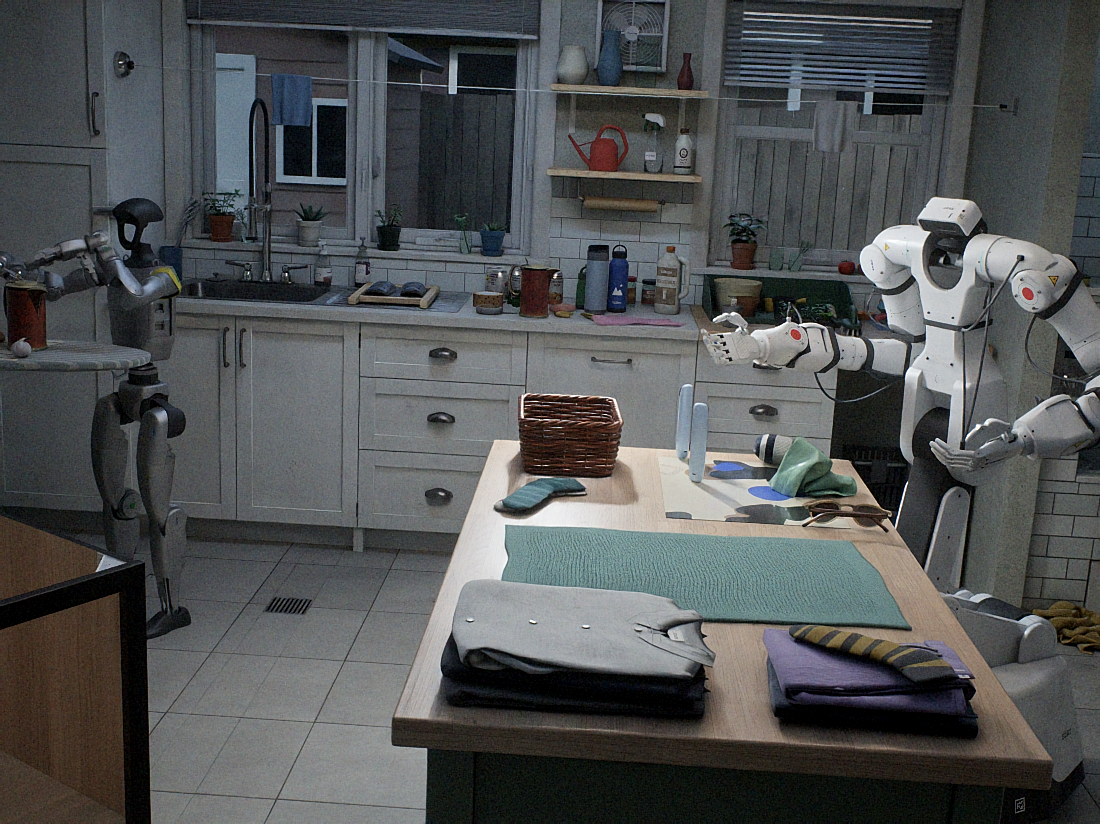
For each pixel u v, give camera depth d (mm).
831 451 5267
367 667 3853
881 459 5264
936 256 2951
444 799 1649
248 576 4541
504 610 1779
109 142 4560
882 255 3076
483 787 1654
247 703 3587
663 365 4616
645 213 5085
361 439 4724
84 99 4511
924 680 1593
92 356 3572
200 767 3234
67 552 2230
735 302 4589
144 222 3820
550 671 1608
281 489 4790
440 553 4868
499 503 2434
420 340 4640
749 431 4645
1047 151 4130
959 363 2920
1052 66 4129
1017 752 1572
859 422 5235
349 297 4706
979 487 4652
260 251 5187
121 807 2255
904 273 3107
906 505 3072
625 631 1739
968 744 1586
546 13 4930
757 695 1694
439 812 1654
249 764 3260
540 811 1657
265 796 3114
